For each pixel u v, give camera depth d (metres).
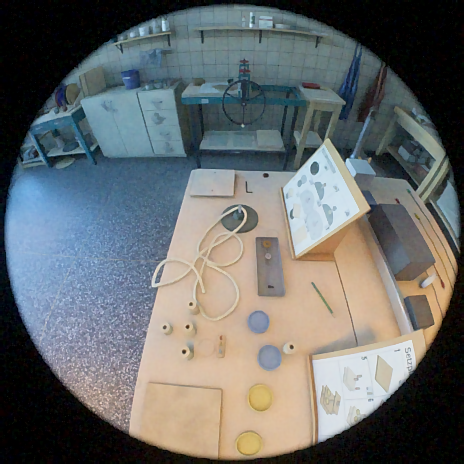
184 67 2.213
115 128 2.391
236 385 0.538
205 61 2.161
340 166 0.723
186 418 0.473
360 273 0.760
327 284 0.735
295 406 0.498
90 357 1.220
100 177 2.527
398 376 0.341
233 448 0.431
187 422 0.466
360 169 0.994
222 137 2.580
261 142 2.407
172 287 0.732
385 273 0.721
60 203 2.220
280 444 0.433
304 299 0.700
